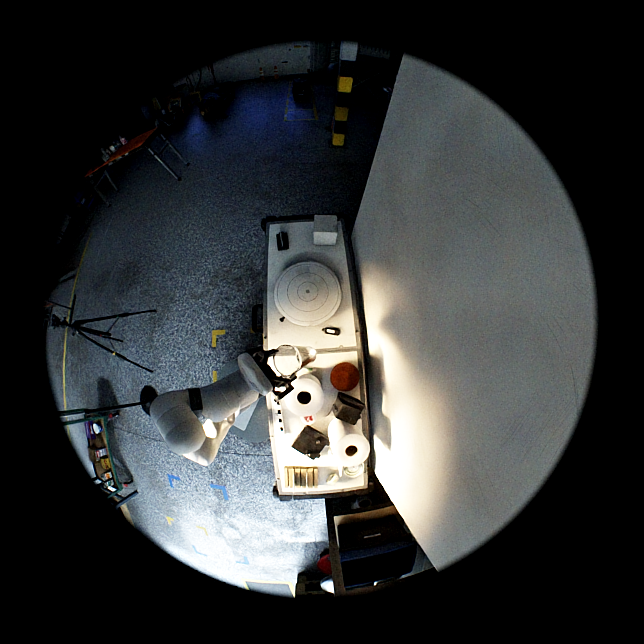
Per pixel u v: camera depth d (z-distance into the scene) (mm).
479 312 243
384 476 632
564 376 100
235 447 1318
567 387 94
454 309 306
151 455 1216
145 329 1479
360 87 2903
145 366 1406
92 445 960
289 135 2121
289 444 766
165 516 1047
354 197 1851
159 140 2247
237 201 1801
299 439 736
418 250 409
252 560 1006
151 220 1751
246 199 1807
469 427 247
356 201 1839
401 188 428
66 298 1484
